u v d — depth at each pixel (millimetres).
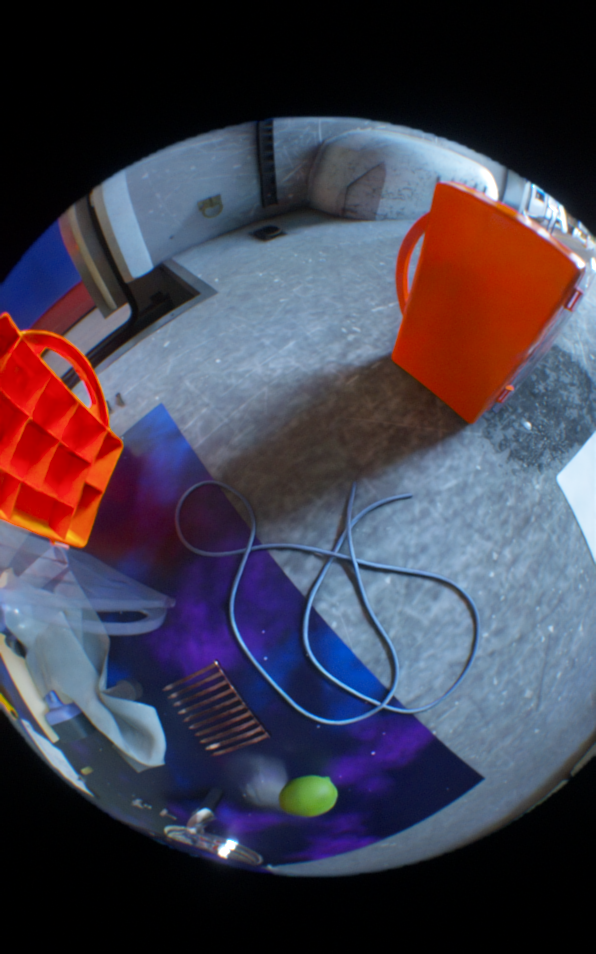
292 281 484
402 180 446
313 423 397
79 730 216
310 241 534
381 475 378
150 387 418
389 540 356
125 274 491
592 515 361
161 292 681
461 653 317
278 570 346
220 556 350
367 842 217
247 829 228
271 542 355
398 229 570
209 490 371
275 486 374
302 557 351
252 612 332
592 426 411
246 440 390
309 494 371
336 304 463
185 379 420
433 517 364
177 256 536
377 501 369
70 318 1323
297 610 334
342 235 546
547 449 393
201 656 316
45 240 535
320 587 342
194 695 296
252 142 291
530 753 255
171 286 595
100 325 1379
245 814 242
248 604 335
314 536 358
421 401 409
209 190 410
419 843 202
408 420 400
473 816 217
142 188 283
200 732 282
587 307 552
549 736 261
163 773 258
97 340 1339
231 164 353
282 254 516
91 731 237
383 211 554
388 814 242
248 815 241
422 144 312
